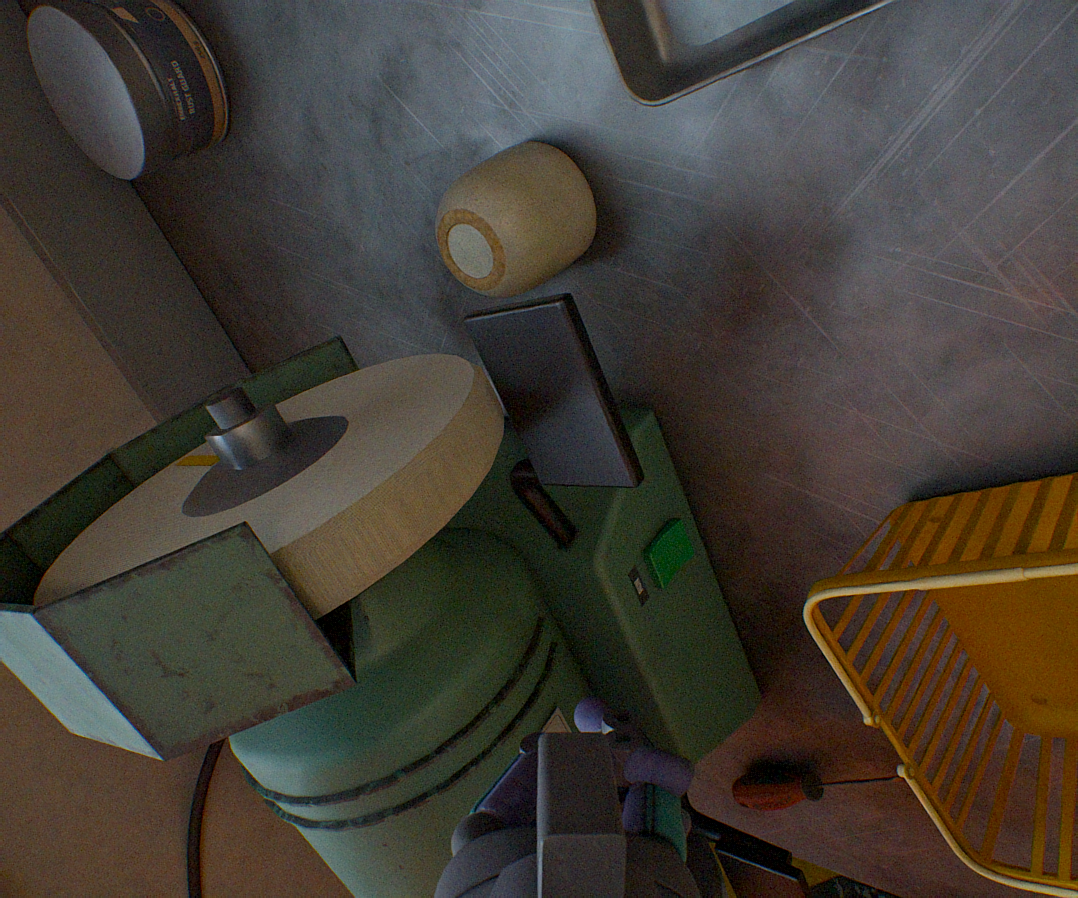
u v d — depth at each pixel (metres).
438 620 0.316
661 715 0.394
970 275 0.266
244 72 0.414
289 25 0.376
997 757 0.394
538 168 0.315
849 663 0.302
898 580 0.262
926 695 0.397
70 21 0.374
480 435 0.282
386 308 0.465
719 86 0.277
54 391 0.557
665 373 0.370
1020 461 0.295
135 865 0.595
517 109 0.331
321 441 0.301
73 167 0.517
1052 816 0.397
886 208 0.269
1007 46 0.224
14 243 0.539
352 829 0.301
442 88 0.347
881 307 0.291
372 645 0.305
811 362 0.322
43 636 0.219
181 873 0.622
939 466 0.316
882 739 0.438
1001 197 0.247
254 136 0.440
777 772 0.503
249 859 0.666
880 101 0.251
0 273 0.533
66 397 0.563
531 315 0.261
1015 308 0.264
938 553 0.337
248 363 0.607
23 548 0.315
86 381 0.573
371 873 0.321
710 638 0.426
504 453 0.430
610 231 0.341
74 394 0.567
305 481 0.276
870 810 0.484
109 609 0.214
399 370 0.363
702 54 0.269
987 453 0.301
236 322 0.579
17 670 0.258
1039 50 0.220
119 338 0.538
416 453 0.257
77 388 0.568
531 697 0.323
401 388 0.334
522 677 0.321
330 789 0.293
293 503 0.261
